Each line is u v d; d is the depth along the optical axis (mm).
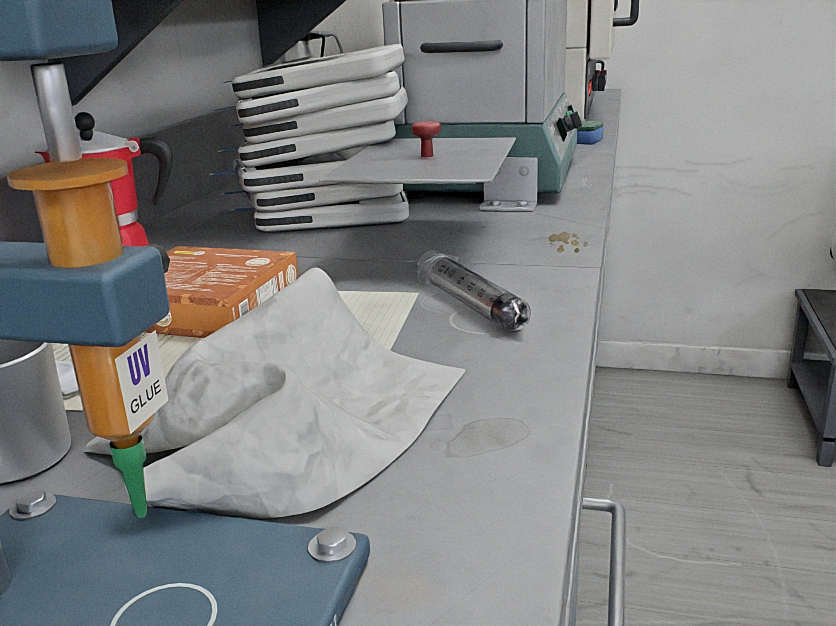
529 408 521
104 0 253
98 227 263
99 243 265
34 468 469
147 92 1072
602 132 1437
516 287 737
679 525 1744
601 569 1623
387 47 917
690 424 2143
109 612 342
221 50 1261
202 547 380
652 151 2226
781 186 2175
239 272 697
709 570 1606
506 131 998
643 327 2426
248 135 923
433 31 975
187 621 335
